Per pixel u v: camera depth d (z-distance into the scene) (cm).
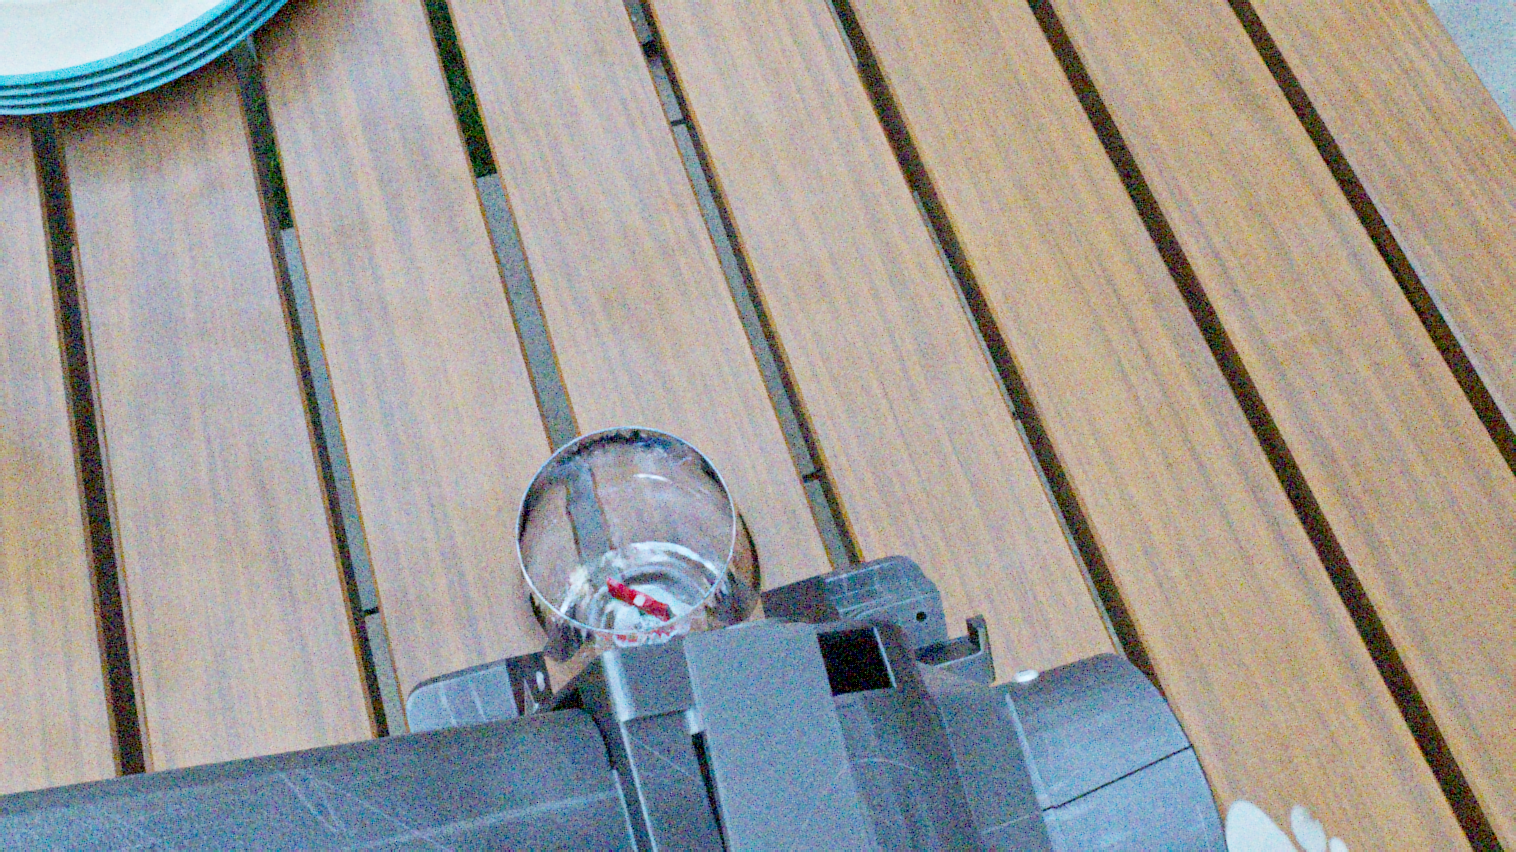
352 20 66.5
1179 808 26.0
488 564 55.0
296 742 51.9
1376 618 54.7
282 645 53.5
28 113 61.6
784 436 57.5
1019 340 59.4
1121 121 64.3
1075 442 57.4
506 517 55.8
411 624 53.9
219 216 61.7
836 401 58.1
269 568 54.8
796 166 63.1
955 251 62.6
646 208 62.1
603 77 65.1
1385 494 56.5
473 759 17.0
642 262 60.9
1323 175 63.1
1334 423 57.8
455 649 53.5
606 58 65.6
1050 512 56.1
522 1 67.0
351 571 56.8
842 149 63.5
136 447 57.0
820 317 59.8
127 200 62.1
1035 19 66.9
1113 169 63.2
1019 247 61.4
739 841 17.6
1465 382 60.1
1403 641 53.9
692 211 62.0
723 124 64.1
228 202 62.1
